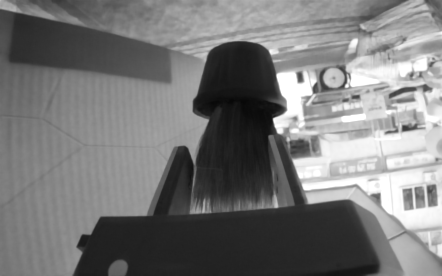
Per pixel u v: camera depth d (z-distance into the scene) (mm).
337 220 60
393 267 51
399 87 1845
